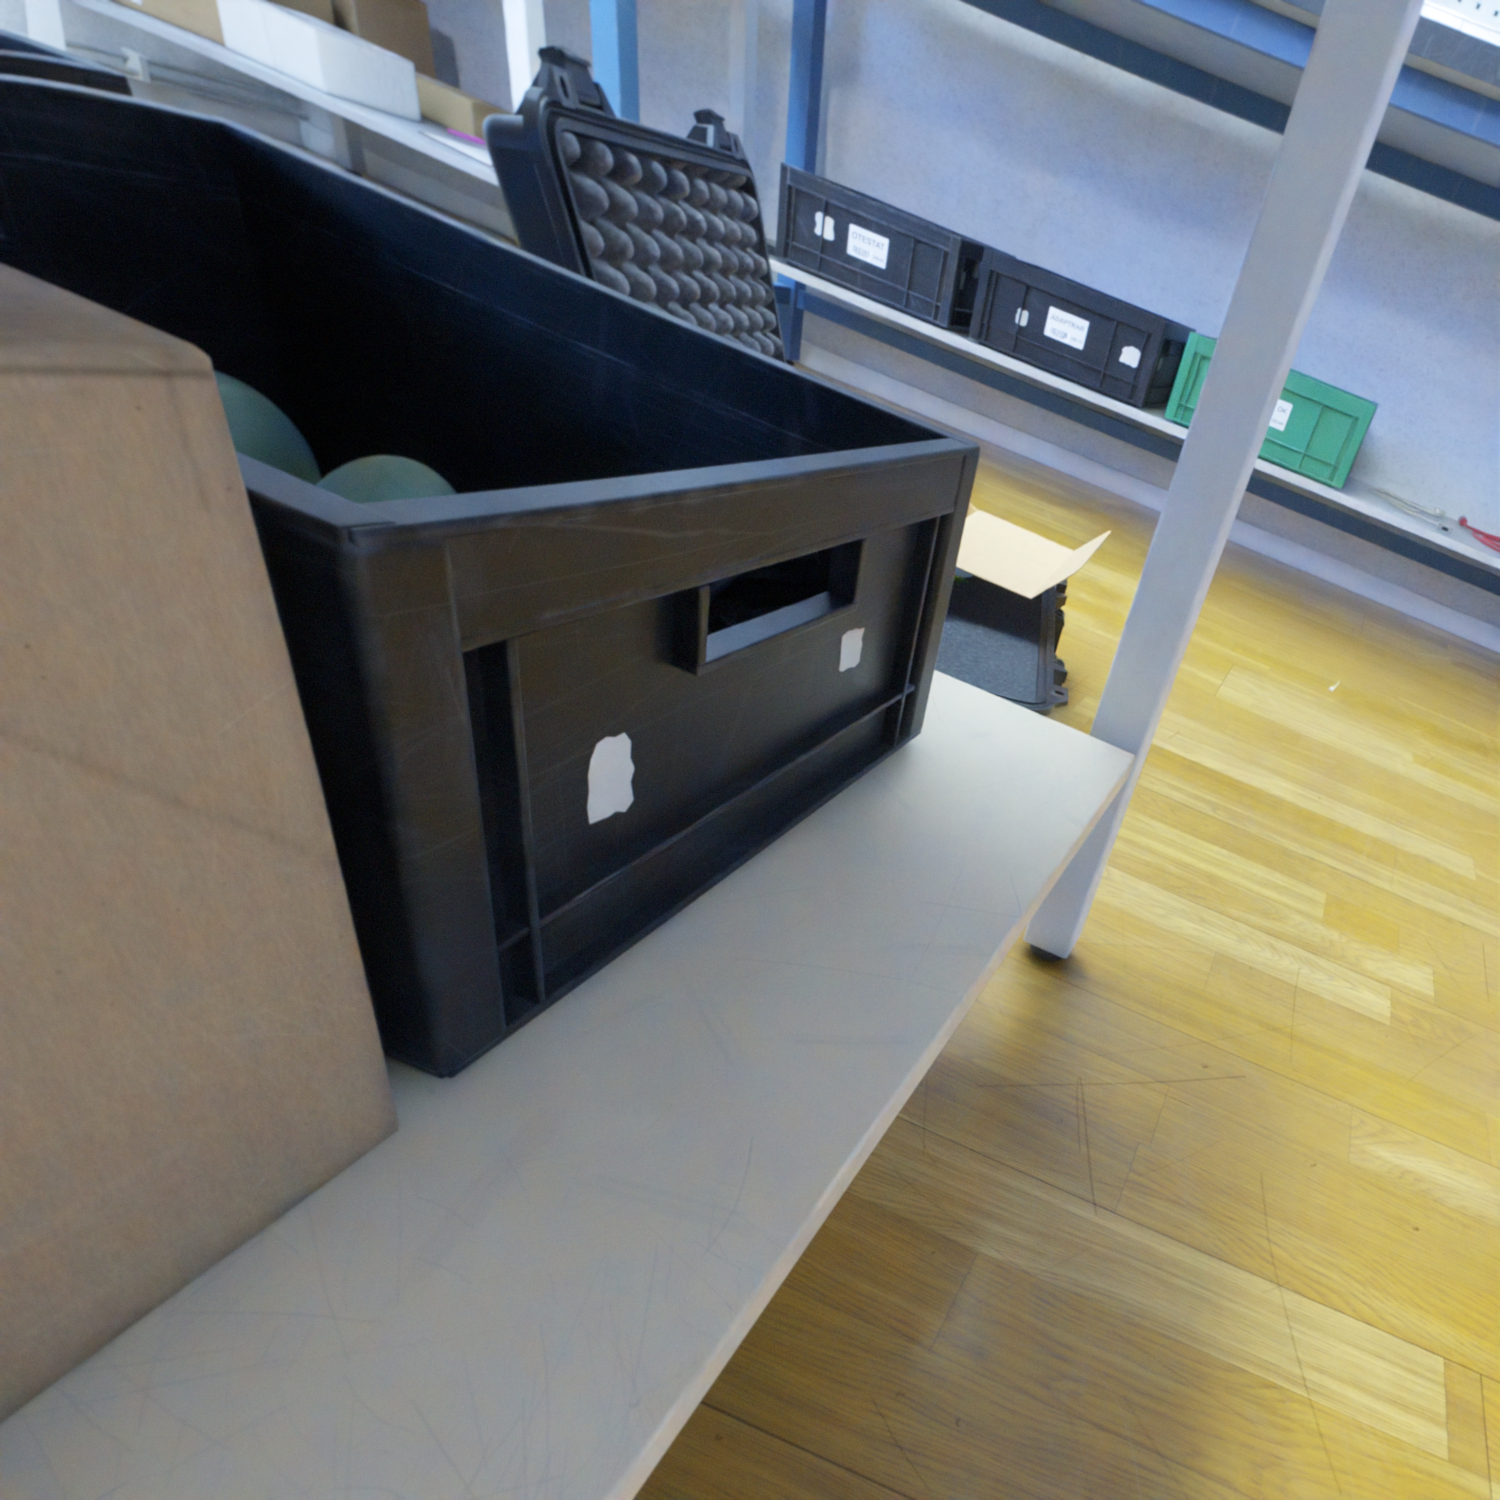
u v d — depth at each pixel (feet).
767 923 1.166
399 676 0.615
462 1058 0.831
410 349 1.493
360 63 5.950
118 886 0.518
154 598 0.479
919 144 6.786
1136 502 7.635
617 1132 0.868
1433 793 4.339
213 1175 0.651
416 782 0.662
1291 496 7.094
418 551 0.592
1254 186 6.412
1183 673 4.550
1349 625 6.551
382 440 1.590
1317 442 5.814
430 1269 0.726
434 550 0.602
